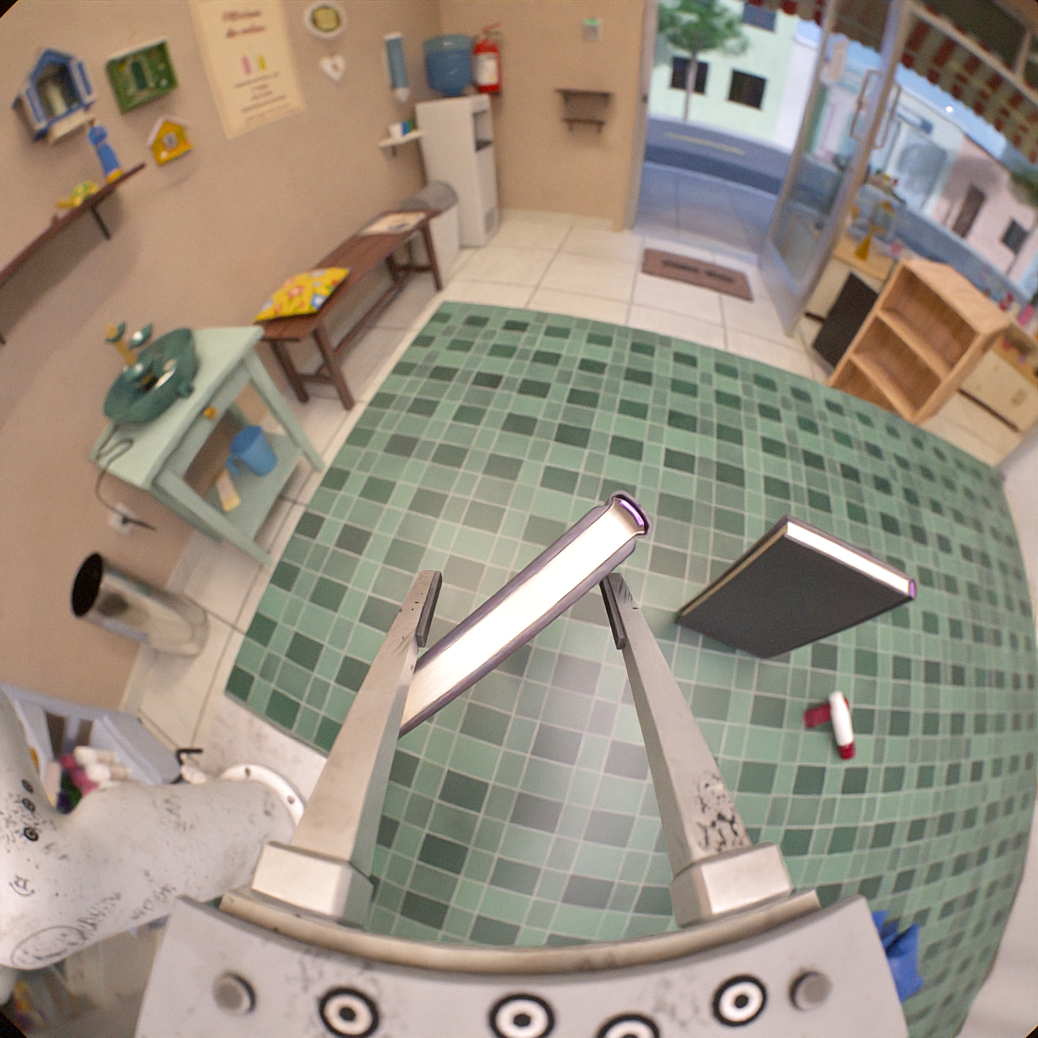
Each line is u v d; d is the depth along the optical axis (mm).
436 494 442
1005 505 412
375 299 1883
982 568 361
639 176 1984
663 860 257
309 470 1369
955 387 1192
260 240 1055
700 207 2714
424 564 402
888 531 402
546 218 2347
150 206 585
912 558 381
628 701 333
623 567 396
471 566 401
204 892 126
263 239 1065
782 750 296
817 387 528
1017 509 397
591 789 296
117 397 689
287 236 1167
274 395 1017
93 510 732
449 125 1458
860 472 447
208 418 781
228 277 997
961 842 183
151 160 496
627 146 1741
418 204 1622
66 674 621
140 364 651
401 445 478
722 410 497
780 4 835
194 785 195
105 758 586
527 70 1409
